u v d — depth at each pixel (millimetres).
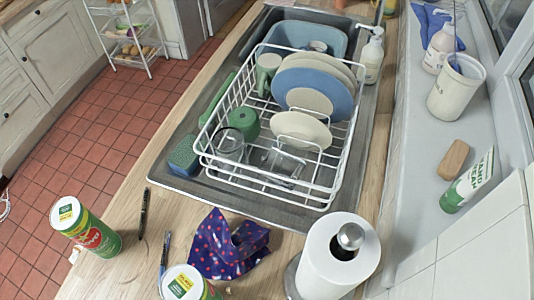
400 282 372
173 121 811
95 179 1757
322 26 1141
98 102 2165
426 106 601
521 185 176
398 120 721
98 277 562
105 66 2433
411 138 551
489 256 190
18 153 1793
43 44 1716
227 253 535
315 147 677
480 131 561
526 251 150
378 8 838
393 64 948
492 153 363
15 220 1575
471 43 755
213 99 862
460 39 736
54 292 1337
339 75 622
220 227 571
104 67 2425
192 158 701
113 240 570
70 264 1434
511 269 159
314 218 646
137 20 2241
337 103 644
